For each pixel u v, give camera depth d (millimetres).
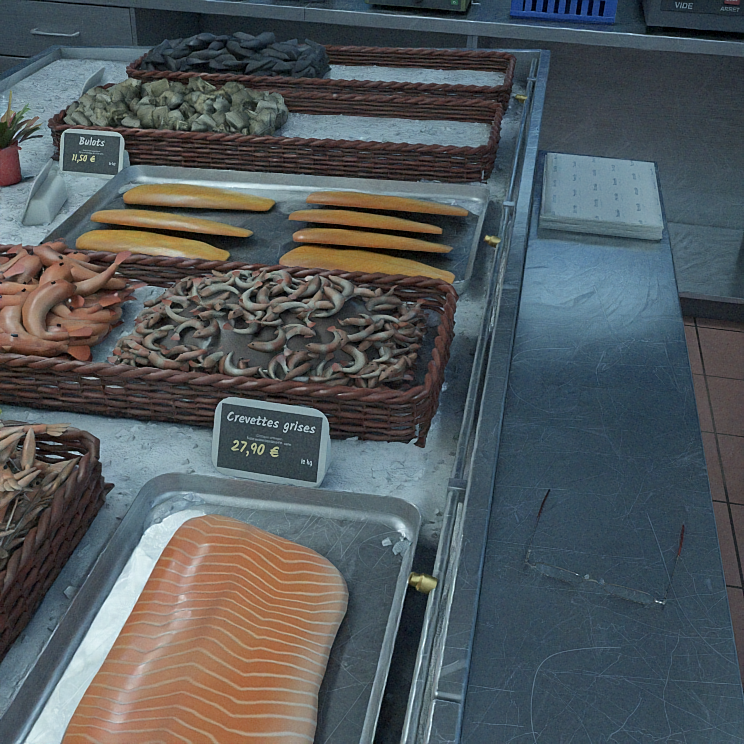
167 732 586
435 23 2811
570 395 1185
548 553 950
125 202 1332
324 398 854
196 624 654
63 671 657
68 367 884
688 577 929
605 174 1741
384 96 1568
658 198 1658
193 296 940
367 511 785
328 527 777
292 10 2868
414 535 761
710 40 2696
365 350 906
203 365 883
